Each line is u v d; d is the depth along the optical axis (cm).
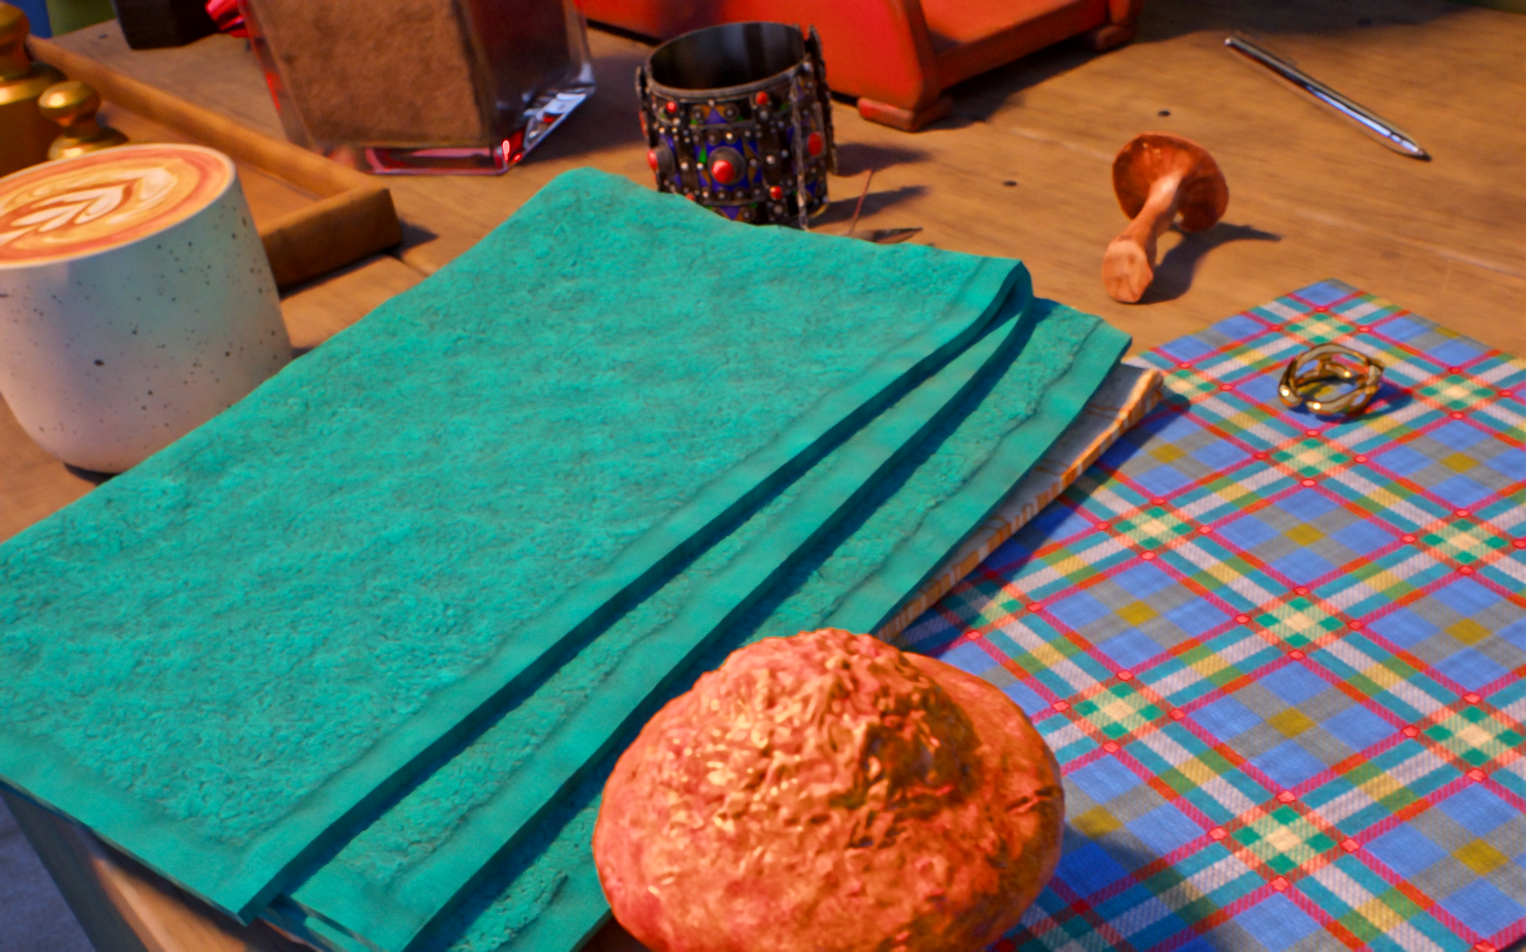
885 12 58.1
